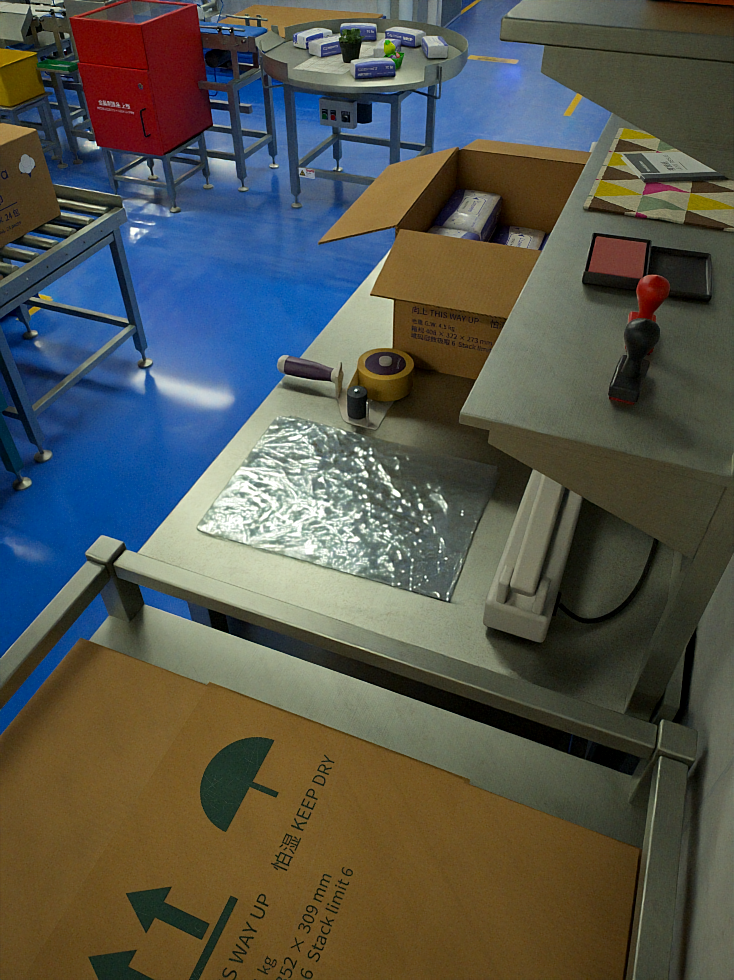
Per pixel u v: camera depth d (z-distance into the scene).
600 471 0.684
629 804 0.791
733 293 0.861
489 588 1.042
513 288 1.163
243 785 0.756
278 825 0.727
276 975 0.635
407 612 1.012
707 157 0.488
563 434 0.675
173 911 0.671
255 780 0.761
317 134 4.883
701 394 0.718
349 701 0.880
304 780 0.761
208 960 0.643
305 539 1.110
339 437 1.283
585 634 0.985
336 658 1.227
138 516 2.334
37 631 0.818
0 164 2.230
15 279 2.207
